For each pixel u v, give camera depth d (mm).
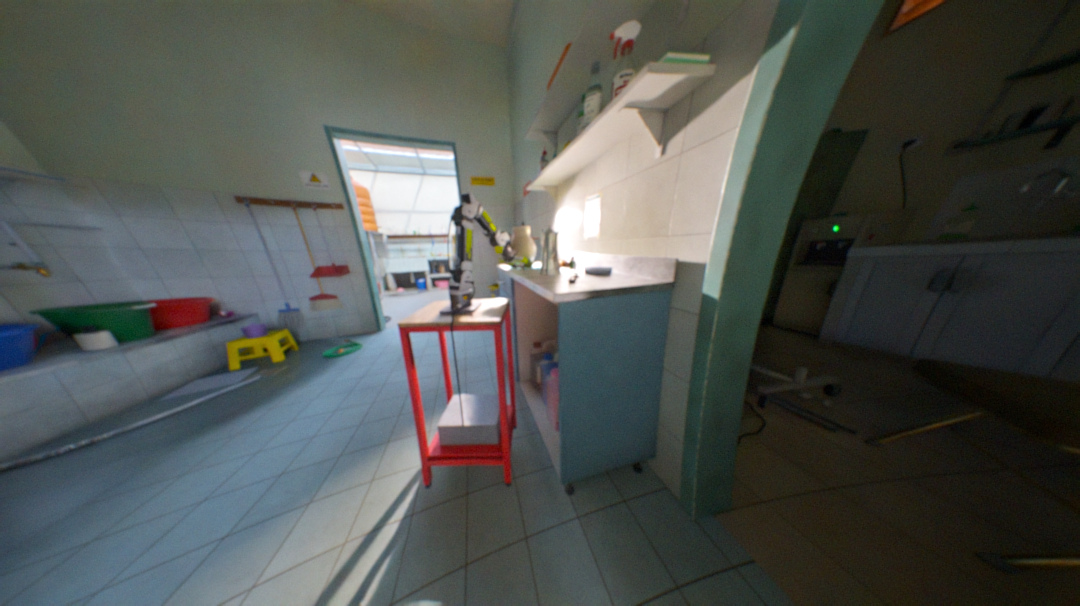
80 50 2113
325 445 1282
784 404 1420
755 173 612
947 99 2073
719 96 670
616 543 823
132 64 2152
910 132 2160
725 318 710
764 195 635
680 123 767
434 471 1081
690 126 739
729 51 654
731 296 695
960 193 2022
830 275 2210
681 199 775
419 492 1002
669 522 879
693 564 791
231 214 2396
